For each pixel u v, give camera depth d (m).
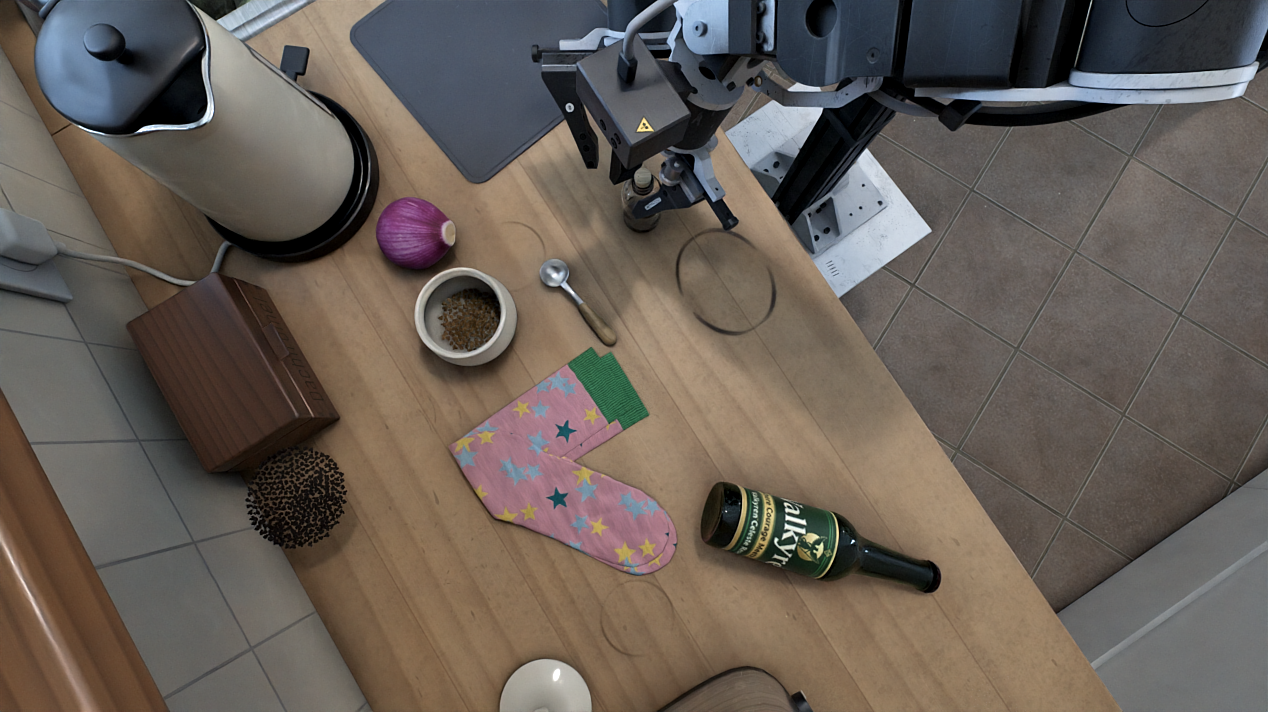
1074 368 1.503
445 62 0.641
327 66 0.643
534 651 0.578
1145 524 1.462
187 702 0.408
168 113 0.543
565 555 0.588
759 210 0.623
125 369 0.536
